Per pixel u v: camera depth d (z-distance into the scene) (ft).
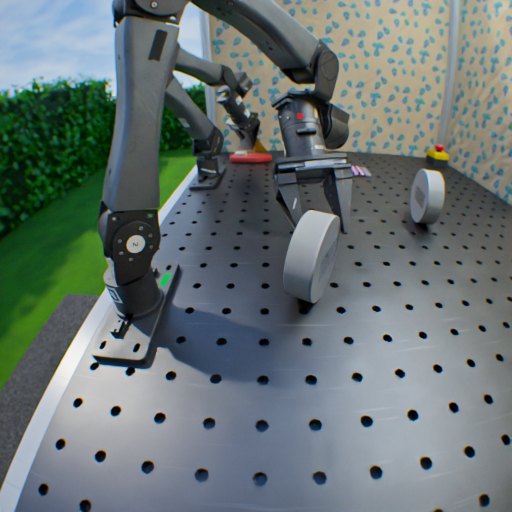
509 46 1.564
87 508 0.534
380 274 1.320
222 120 3.308
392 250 1.491
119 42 0.653
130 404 0.809
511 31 1.454
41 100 9.821
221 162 3.112
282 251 1.526
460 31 2.199
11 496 0.479
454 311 1.067
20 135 8.795
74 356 0.973
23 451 0.617
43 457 0.610
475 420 0.657
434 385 0.797
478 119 2.366
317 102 1.278
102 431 0.719
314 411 0.783
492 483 0.476
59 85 10.733
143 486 0.590
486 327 0.965
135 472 0.622
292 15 2.491
